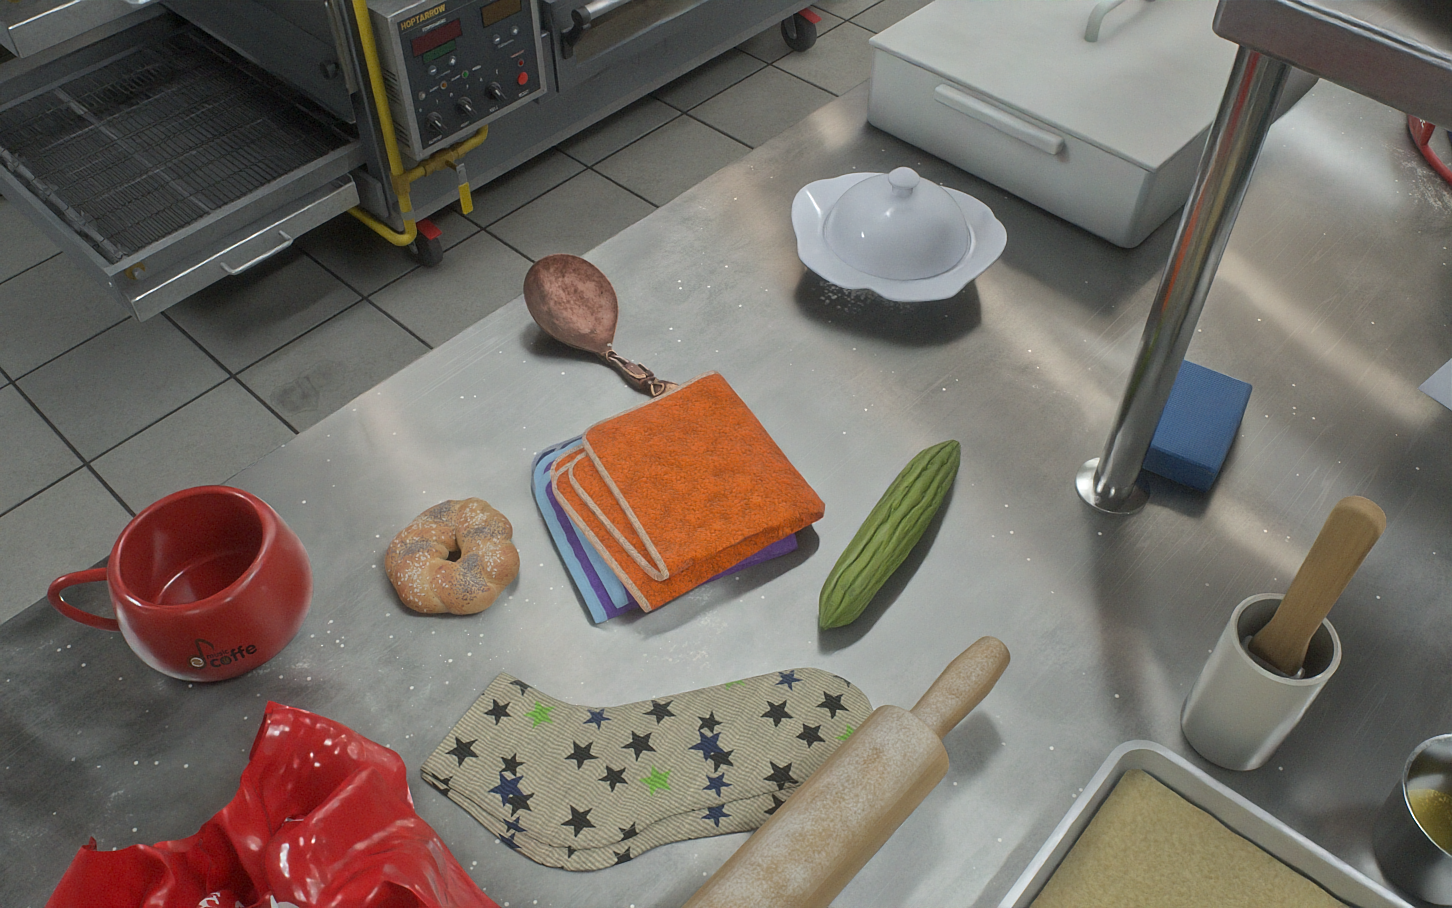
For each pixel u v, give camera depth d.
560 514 0.839
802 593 0.808
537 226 2.531
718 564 0.797
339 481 0.874
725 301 1.006
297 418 2.160
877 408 0.923
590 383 0.941
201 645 0.720
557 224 2.536
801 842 0.621
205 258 2.131
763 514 0.808
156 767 0.720
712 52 2.719
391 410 0.922
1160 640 0.782
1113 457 0.831
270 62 2.226
